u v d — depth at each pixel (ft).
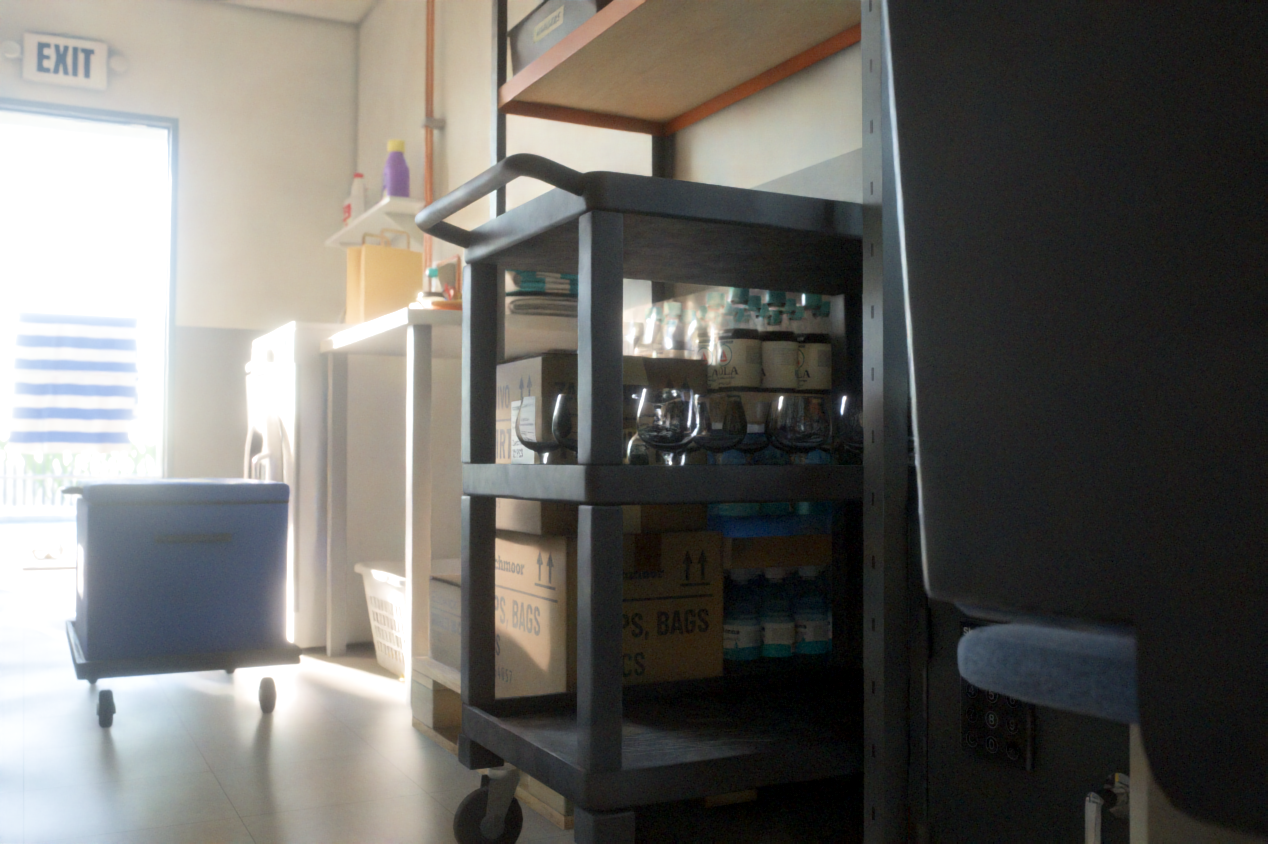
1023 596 2.091
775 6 6.841
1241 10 1.665
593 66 7.906
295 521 11.118
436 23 14.585
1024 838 4.044
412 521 8.664
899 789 4.632
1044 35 1.963
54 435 22.401
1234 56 1.680
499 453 6.520
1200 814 1.814
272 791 6.473
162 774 6.801
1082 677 2.172
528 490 4.779
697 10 6.908
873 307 4.694
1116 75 1.850
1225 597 1.686
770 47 7.529
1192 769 1.755
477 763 5.370
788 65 7.753
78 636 8.955
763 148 8.075
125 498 7.946
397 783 6.653
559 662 5.956
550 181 4.301
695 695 6.050
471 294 5.448
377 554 11.474
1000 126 2.058
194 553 8.142
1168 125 1.779
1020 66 2.011
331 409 10.954
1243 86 1.672
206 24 16.997
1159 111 1.790
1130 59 1.826
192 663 8.048
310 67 17.682
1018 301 2.053
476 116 13.229
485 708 5.532
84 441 22.691
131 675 7.863
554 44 7.791
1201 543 1.719
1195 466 1.727
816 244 4.986
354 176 16.522
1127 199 1.851
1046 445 2.023
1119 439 1.896
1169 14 1.763
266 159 17.355
